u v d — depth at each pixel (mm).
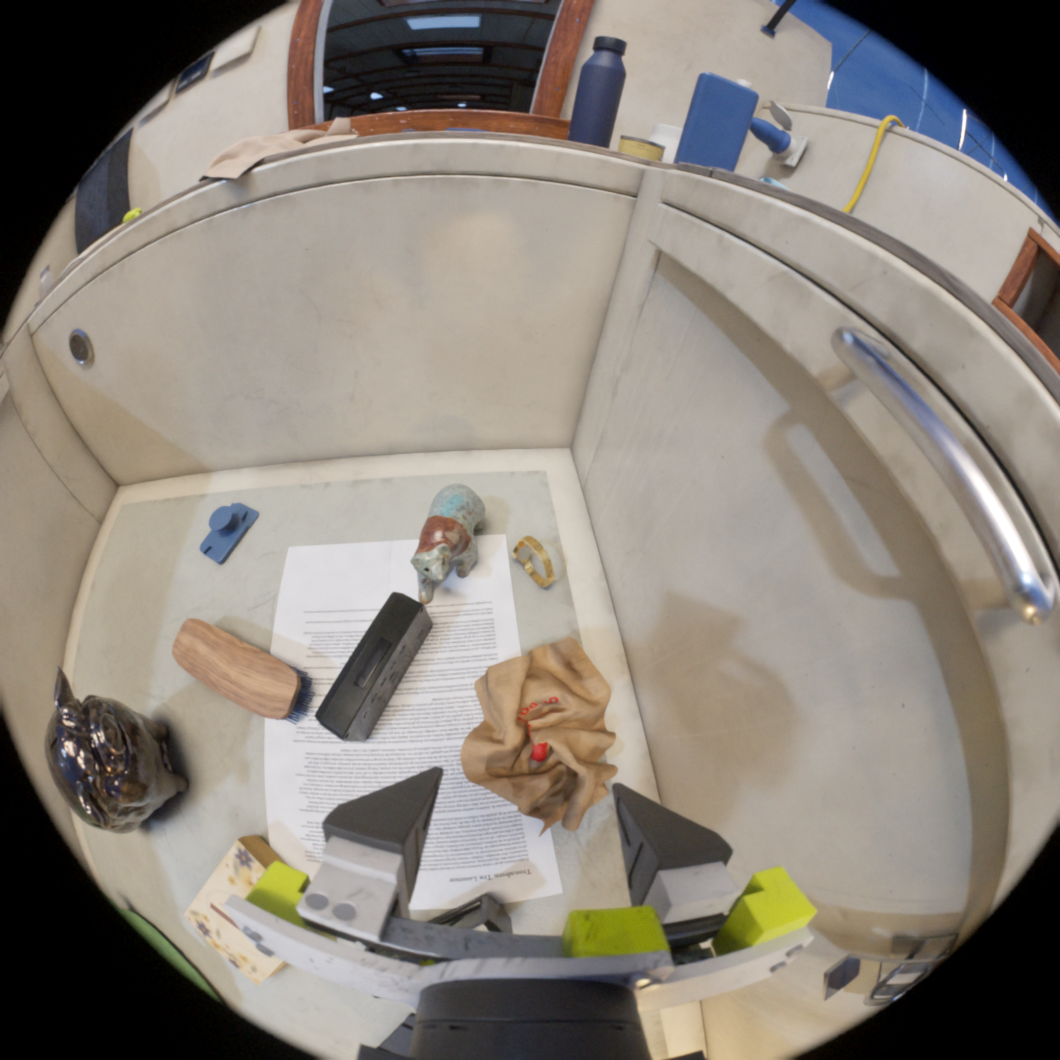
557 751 269
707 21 236
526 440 546
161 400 305
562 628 403
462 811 274
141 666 252
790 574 168
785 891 58
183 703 253
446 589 406
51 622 175
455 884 229
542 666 371
